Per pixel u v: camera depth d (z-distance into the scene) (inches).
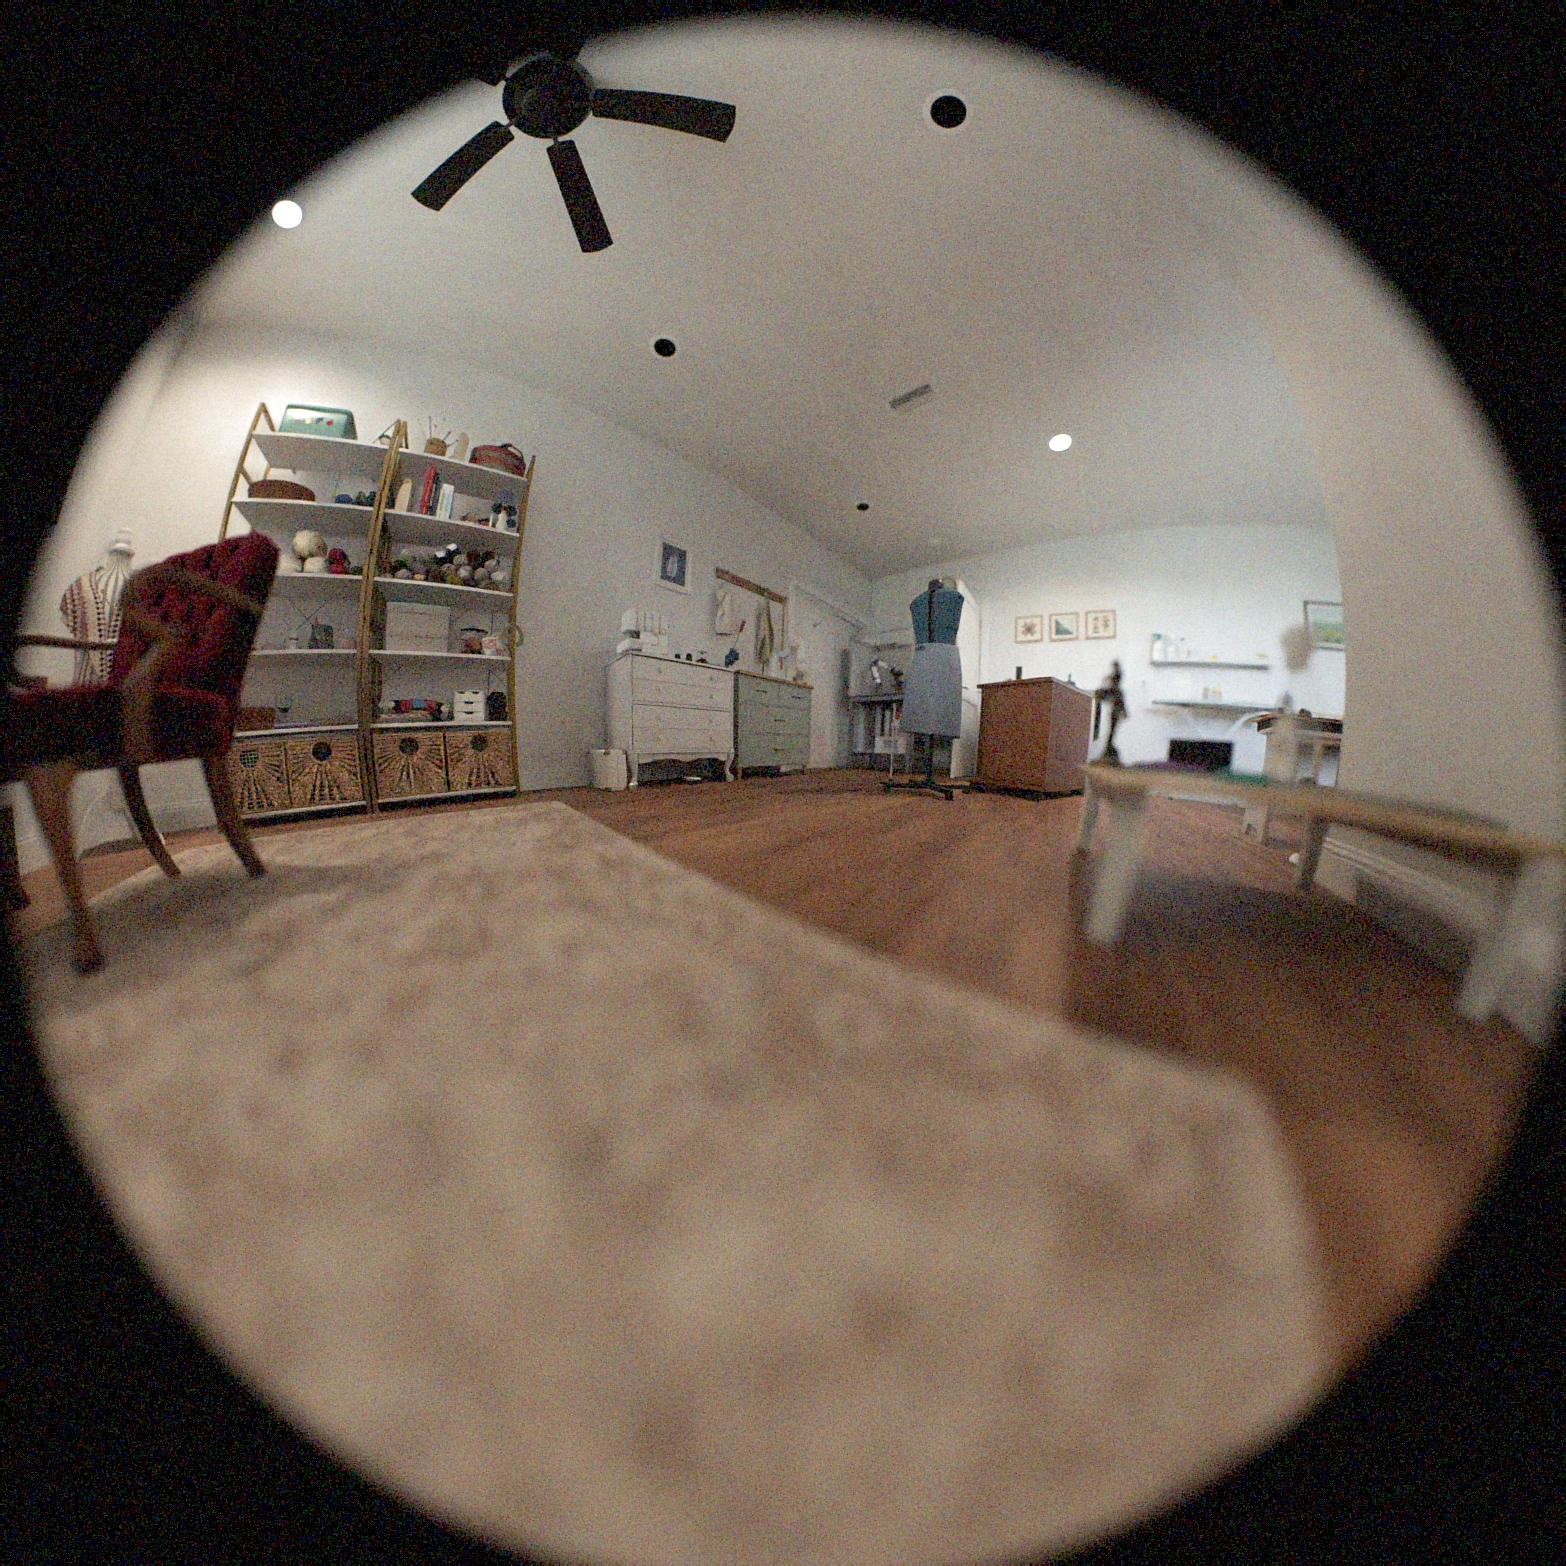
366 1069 6.56
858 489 101.59
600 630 80.40
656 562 87.04
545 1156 6.23
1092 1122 7.02
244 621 11.34
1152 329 25.47
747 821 47.76
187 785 20.41
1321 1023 6.75
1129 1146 5.96
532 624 67.93
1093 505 86.18
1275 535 56.83
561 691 75.98
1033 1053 10.03
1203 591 80.35
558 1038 10.28
